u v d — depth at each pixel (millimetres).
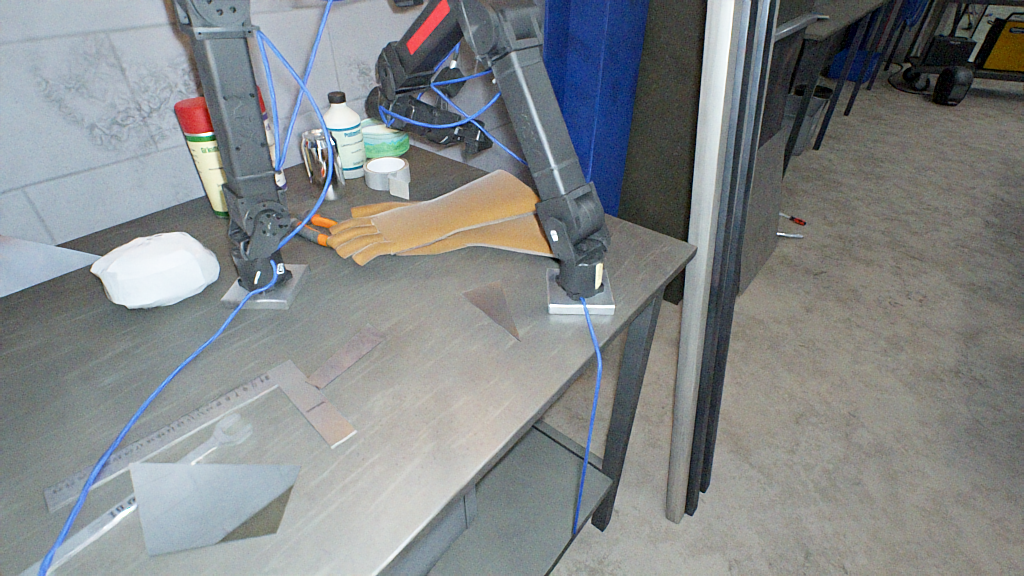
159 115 898
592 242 715
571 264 670
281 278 727
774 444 1608
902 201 3020
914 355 1946
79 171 840
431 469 511
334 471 508
